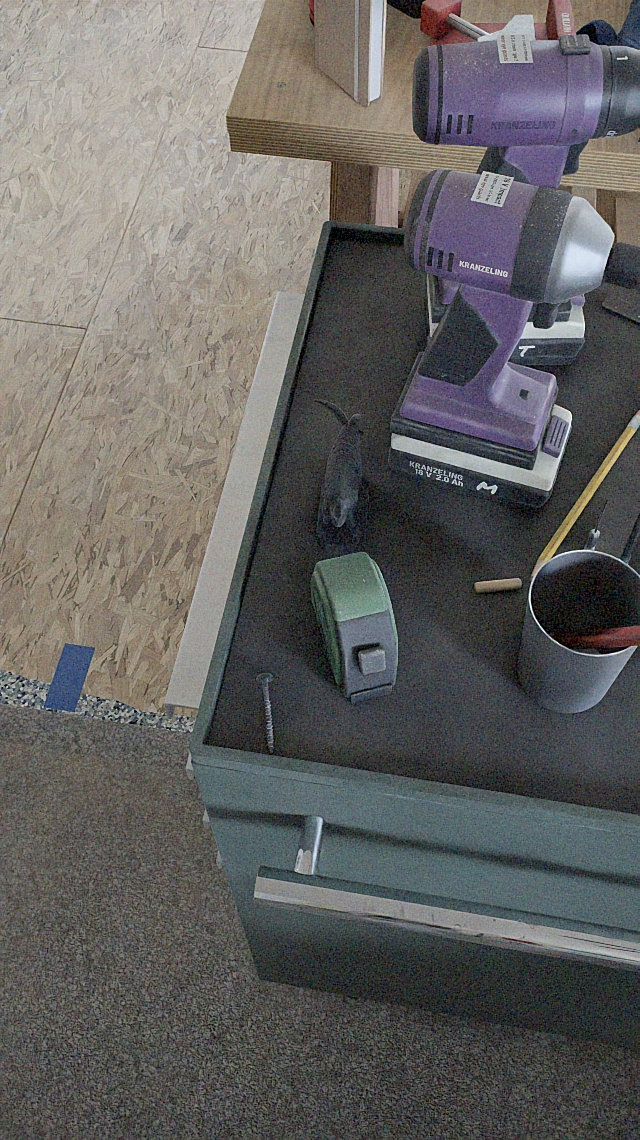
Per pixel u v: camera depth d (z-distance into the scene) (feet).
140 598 5.532
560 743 2.251
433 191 2.009
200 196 7.159
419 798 2.201
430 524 2.546
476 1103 4.288
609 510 2.561
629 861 2.299
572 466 2.631
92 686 5.271
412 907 2.283
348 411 2.732
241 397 6.236
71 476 5.950
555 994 3.476
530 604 2.068
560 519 2.549
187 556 5.663
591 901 2.582
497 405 2.382
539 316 2.168
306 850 2.365
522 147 2.315
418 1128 4.245
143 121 7.579
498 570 2.476
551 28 3.159
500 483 2.508
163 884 4.758
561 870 2.428
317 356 2.832
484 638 2.383
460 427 2.411
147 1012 4.481
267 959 3.806
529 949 2.263
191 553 5.673
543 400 2.416
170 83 7.803
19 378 6.333
